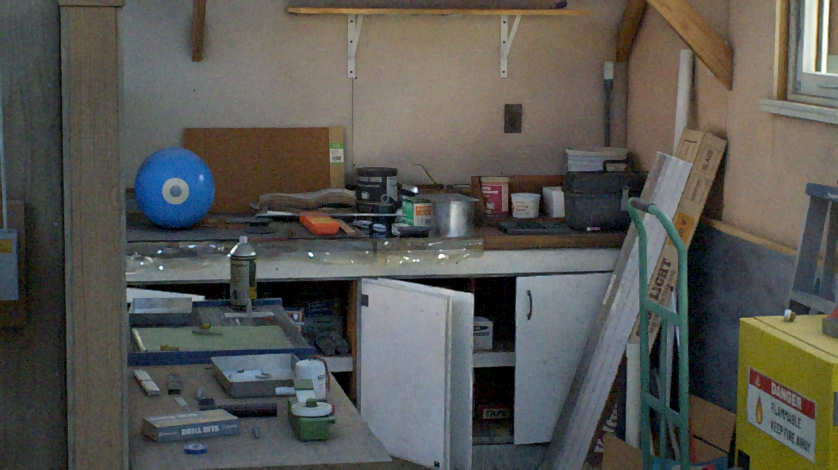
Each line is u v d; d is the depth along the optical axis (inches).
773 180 231.15
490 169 287.47
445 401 239.42
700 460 243.68
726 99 246.94
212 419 132.93
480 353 257.50
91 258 120.49
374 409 250.74
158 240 245.30
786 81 230.92
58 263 151.34
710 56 243.50
